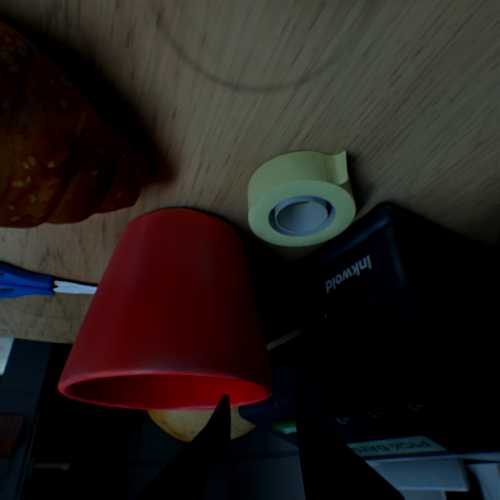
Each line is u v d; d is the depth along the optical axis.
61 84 0.118
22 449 0.396
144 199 0.199
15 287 0.270
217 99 0.147
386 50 0.131
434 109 0.154
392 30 0.125
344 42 0.129
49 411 1.184
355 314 0.194
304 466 0.147
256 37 0.126
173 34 0.124
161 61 0.133
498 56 0.134
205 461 0.123
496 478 0.390
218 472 0.134
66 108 0.120
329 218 0.193
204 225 0.199
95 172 0.135
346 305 0.202
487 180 0.194
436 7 0.119
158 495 0.108
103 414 1.252
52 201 0.131
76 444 1.175
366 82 0.142
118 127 0.157
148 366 0.144
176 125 0.157
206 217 0.205
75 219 0.151
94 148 0.131
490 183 0.196
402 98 0.149
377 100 0.149
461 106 0.153
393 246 0.184
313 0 0.117
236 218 0.216
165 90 0.143
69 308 0.323
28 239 0.228
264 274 0.278
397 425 0.205
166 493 0.109
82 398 0.194
